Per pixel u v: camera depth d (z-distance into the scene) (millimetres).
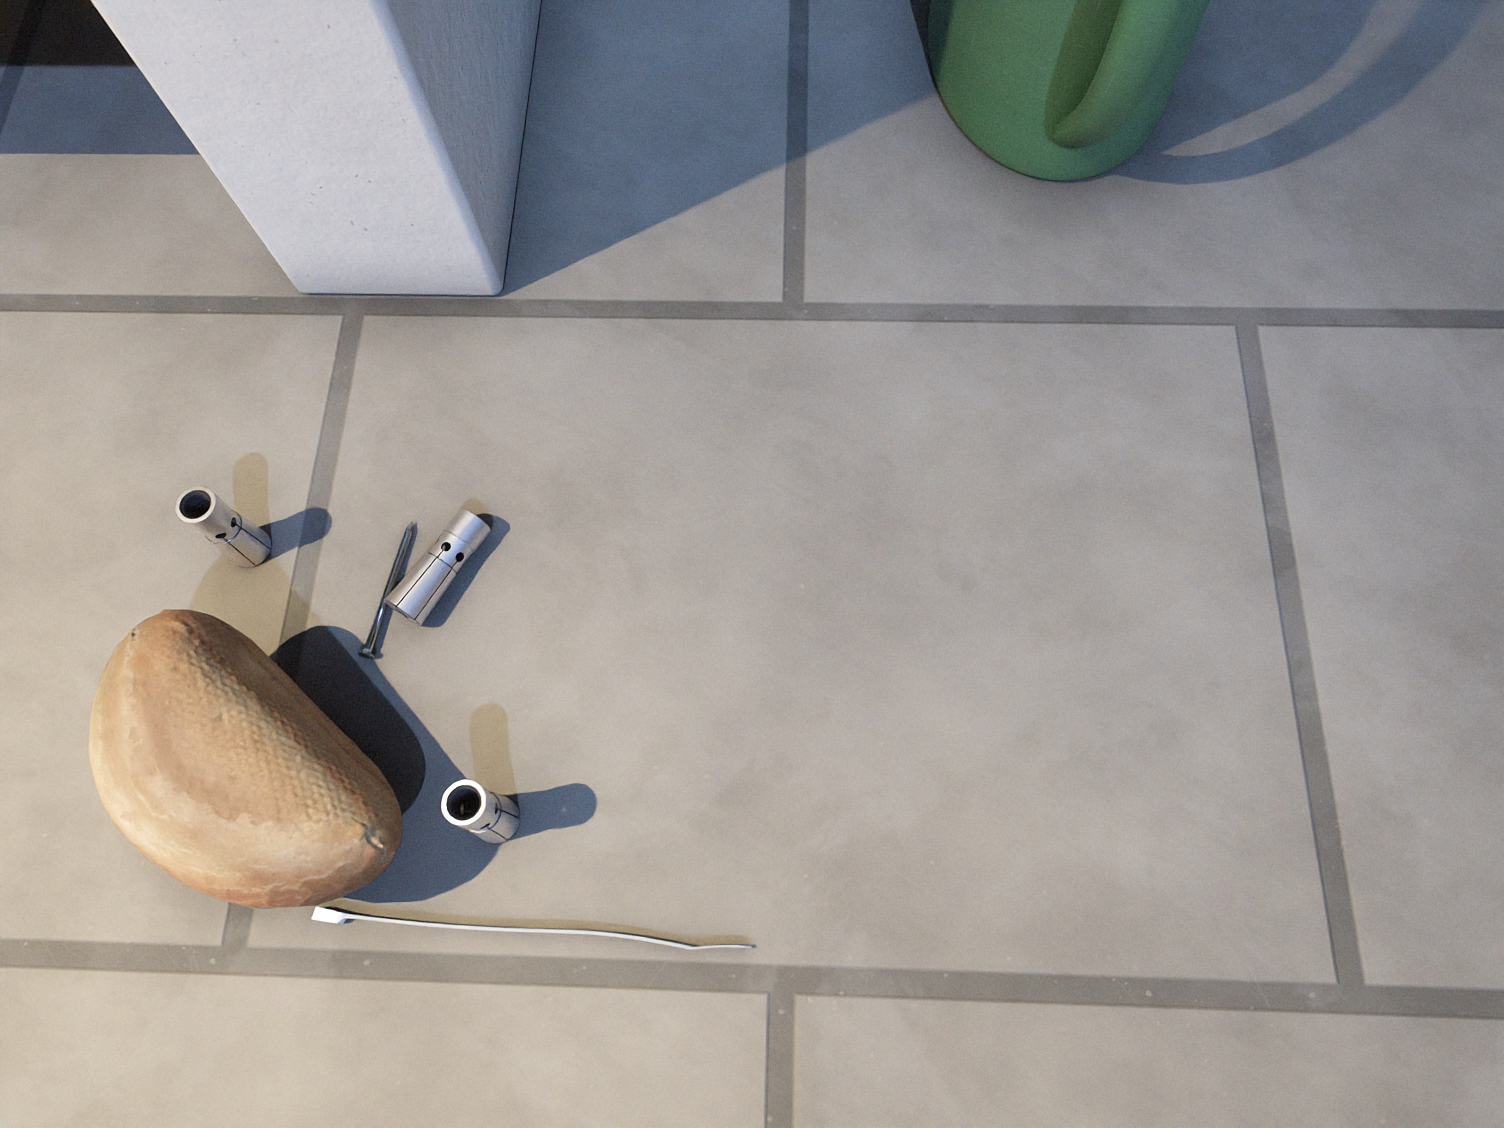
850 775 533
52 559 588
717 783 534
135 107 702
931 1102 480
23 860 530
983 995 495
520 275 646
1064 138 604
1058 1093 480
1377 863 511
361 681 558
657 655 558
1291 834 517
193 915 518
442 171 537
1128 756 533
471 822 471
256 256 657
